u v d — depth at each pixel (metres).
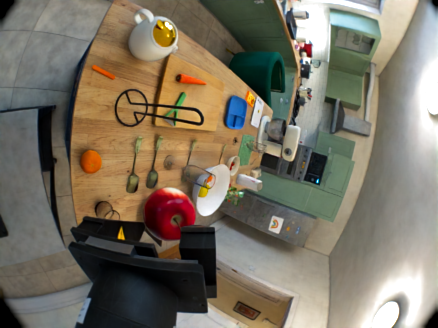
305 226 2.296
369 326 0.364
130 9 0.274
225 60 2.077
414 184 0.735
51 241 0.227
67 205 0.861
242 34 1.844
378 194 1.524
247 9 1.279
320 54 2.347
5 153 0.104
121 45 0.315
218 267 2.237
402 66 0.924
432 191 0.434
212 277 0.104
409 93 0.877
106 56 0.294
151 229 0.177
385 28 0.804
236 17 1.476
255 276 1.964
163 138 0.565
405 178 0.928
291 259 2.462
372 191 1.759
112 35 0.278
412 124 0.866
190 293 0.079
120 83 0.363
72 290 0.769
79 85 0.263
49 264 0.619
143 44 0.290
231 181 1.180
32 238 0.168
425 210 0.473
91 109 0.315
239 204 2.937
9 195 0.115
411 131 0.890
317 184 2.285
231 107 0.887
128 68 0.365
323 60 2.503
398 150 1.181
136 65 0.382
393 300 0.340
